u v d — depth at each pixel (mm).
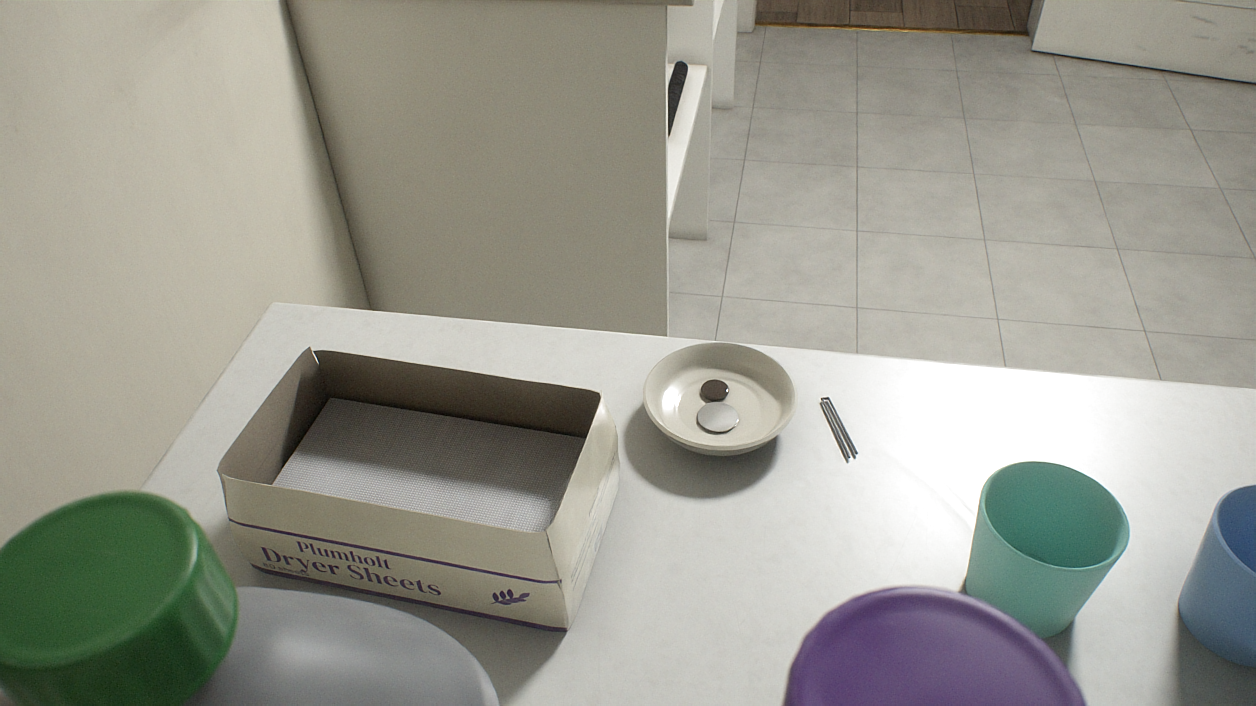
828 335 2107
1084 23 2955
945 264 2279
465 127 1493
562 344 627
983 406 572
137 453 1167
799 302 2195
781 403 564
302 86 1474
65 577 173
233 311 1345
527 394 510
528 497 492
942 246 2332
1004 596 444
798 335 2111
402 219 1638
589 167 1503
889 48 3135
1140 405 568
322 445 524
